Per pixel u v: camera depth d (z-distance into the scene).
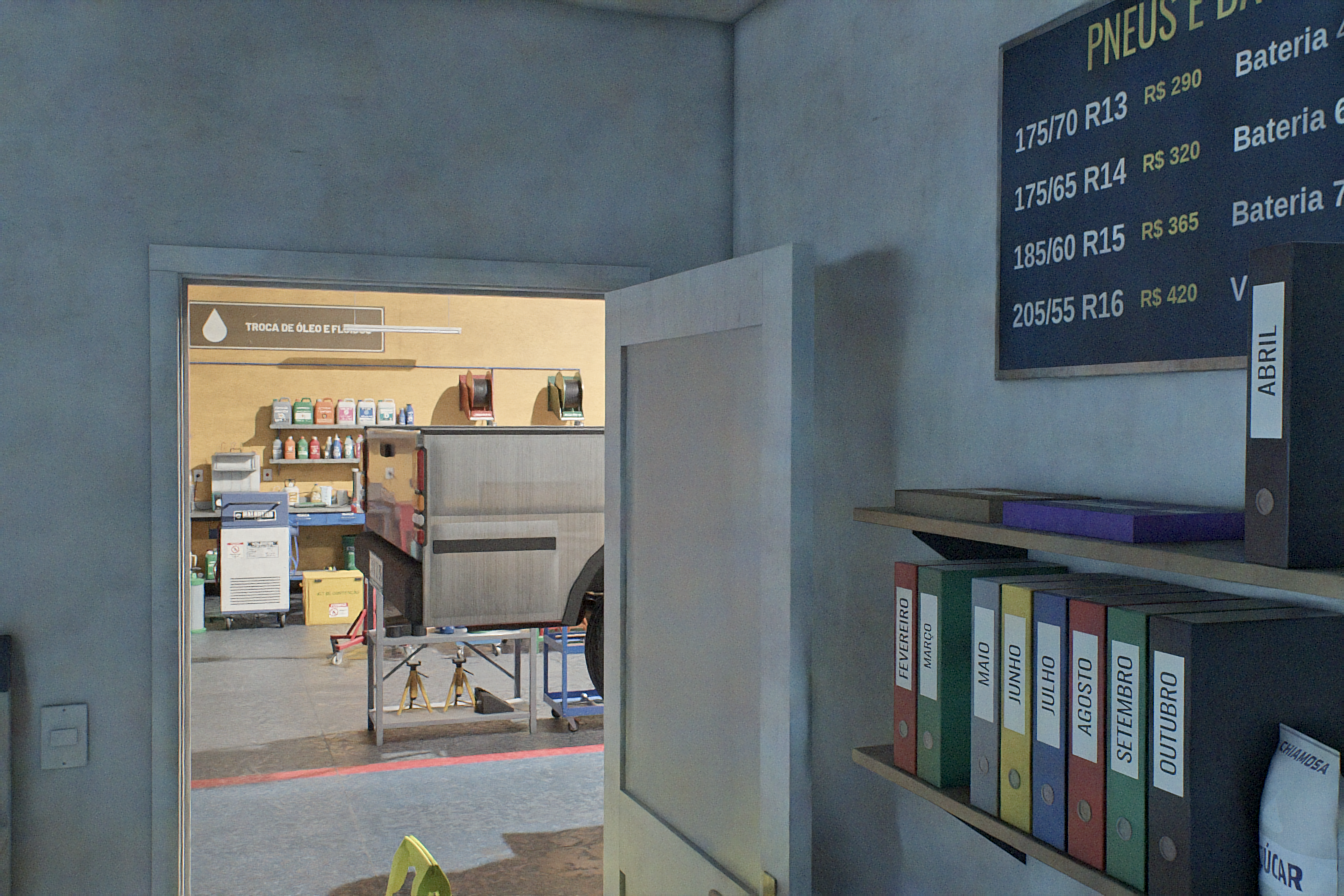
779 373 2.056
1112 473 1.726
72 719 2.514
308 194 2.644
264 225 2.617
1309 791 1.237
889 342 2.283
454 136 2.739
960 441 2.070
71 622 2.518
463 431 4.233
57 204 2.492
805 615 2.038
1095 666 1.434
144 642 2.562
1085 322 1.757
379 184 2.690
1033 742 1.543
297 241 2.639
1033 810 1.544
